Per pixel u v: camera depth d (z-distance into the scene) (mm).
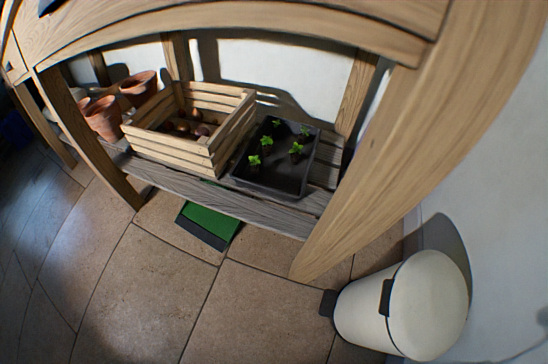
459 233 418
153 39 646
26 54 115
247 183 503
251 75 714
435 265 301
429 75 76
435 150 109
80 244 604
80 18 81
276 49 597
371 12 62
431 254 324
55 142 656
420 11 50
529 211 178
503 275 208
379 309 281
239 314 557
